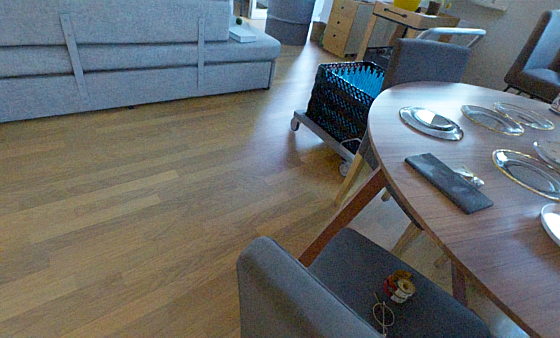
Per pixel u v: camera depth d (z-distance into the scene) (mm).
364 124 1552
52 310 921
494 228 457
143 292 1013
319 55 3663
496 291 362
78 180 1359
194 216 1314
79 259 1065
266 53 2263
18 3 1296
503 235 447
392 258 749
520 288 372
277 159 1768
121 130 1719
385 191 1605
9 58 1386
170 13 1690
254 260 228
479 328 641
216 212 1355
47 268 1020
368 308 625
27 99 1526
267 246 240
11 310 901
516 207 512
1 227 1109
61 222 1171
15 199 1217
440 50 1095
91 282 1009
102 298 975
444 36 2794
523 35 2532
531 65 1871
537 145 698
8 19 1308
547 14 1653
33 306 920
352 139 1606
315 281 224
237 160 1690
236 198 1449
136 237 1178
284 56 3378
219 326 971
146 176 1458
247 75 2284
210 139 1808
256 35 2302
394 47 1050
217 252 1190
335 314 203
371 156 1200
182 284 1060
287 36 3705
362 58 2962
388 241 1404
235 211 1381
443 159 601
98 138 1624
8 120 1531
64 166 1413
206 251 1184
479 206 478
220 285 1082
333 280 662
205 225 1286
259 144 1861
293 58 3379
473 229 446
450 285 1266
